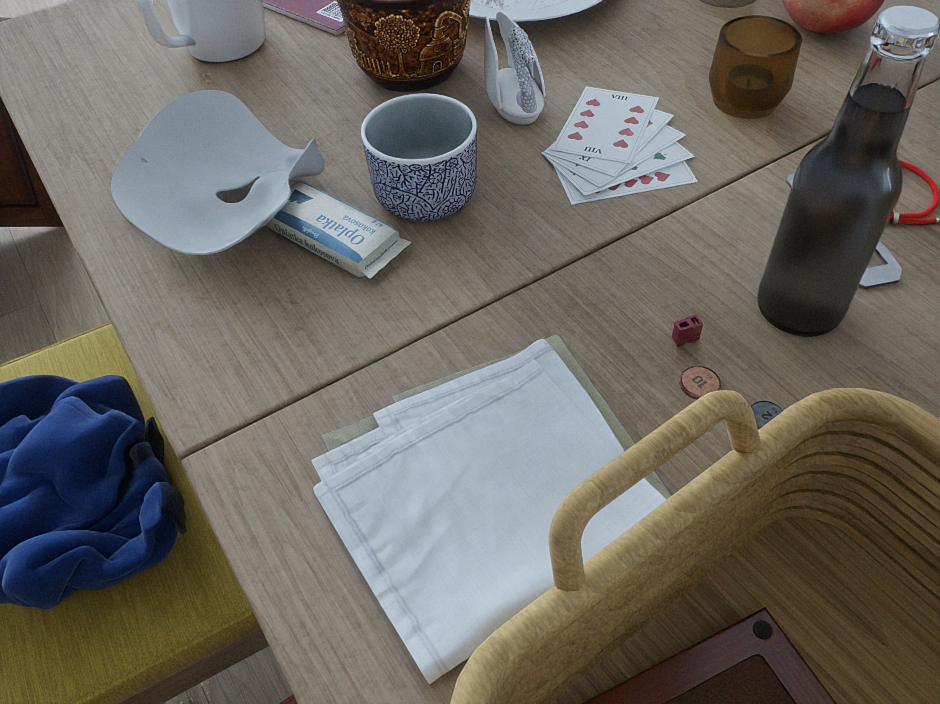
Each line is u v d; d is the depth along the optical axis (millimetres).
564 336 531
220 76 744
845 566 416
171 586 733
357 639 409
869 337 521
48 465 740
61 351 916
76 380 888
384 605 415
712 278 559
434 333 537
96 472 757
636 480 306
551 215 606
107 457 766
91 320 1590
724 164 637
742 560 420
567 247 584
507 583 410
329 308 554
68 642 703
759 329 529
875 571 413
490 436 473
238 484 469
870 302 540
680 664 380
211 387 515
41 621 716
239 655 775
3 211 1711
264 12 816
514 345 528
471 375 506
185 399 509
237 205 608
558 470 457
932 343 516
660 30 766
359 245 567
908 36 380
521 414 482
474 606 404
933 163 628
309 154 612
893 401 356
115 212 627
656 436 312
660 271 565
